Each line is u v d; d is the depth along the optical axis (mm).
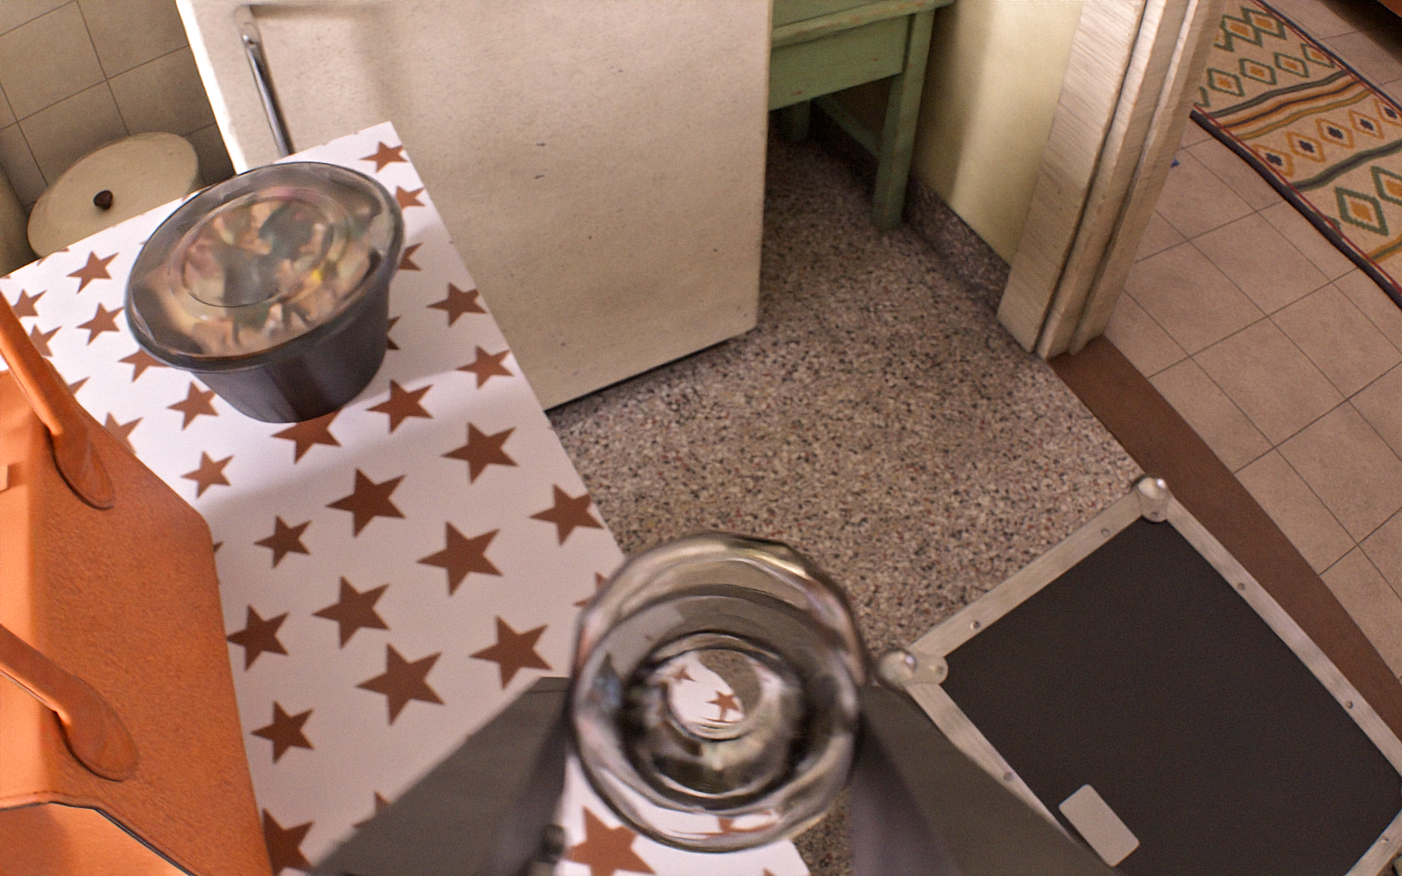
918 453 1407
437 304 610
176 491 530
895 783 146
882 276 1608
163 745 358
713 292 1330
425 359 584
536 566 505
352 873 101
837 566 1304
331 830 422
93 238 659
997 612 1009
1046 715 943
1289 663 961
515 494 530
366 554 508
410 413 561
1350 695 931
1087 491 1367
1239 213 1720
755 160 1182
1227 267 1633
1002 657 982
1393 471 1377
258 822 418
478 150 988
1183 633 989
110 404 567
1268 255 1655
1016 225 1428
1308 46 2111
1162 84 1107
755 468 1394
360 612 488
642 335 1328
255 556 506
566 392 1343
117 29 1205
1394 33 2228
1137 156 1200
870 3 1275
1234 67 2021
